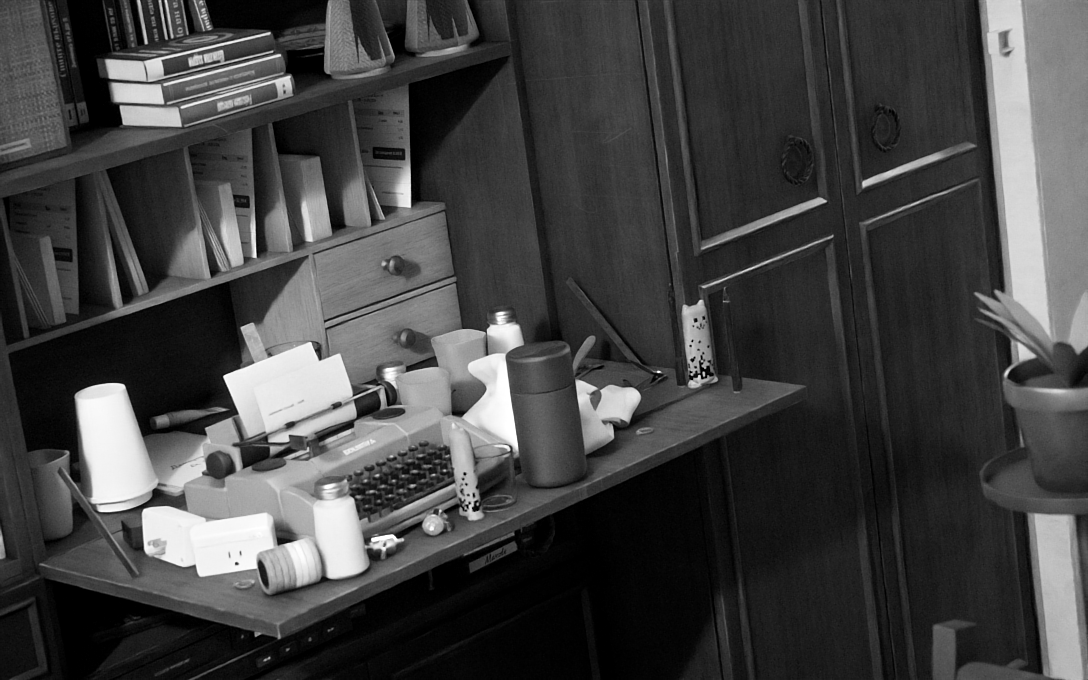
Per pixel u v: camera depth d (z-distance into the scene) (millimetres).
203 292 3756
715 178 3581
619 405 3361
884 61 3817
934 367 3962
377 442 3197
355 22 3477
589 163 3611
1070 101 4020
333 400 3267
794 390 3421
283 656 3454
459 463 3069
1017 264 4041
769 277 3677
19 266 3331
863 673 3901
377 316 3738
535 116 3660
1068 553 4125
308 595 2911
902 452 3924
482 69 3681
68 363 3605
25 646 3128
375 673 3522
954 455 4015
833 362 3792
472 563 3701
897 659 3956
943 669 2307
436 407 3335
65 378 3603
